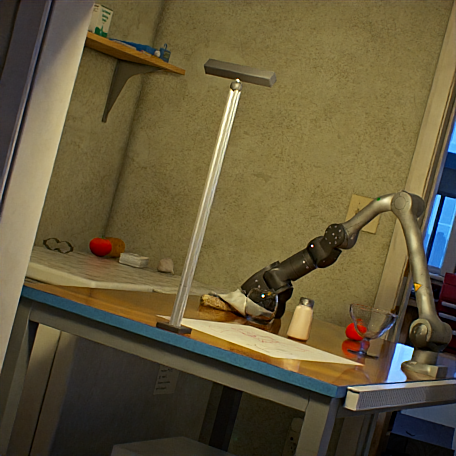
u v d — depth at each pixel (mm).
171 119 4807
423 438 5717
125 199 4862
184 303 2963
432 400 3230
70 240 4695
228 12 4744
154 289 3993
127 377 3997
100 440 3944
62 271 3752
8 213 2429
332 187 4514
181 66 4808
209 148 4730
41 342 3748
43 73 2420
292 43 4625
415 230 3467
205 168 4730
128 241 4841
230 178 4684
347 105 4516
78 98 4525
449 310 6487
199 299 3841
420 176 4371
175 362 2923
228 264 4659
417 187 4372
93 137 4665
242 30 4714
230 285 4648
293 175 4580
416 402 3120
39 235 4517
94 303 3095
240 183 4665
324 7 4584
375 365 3285
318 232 4522
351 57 4525
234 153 4686
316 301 4504
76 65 2506
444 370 3403
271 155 4623
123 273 4167
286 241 4571
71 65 2492
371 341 3887
